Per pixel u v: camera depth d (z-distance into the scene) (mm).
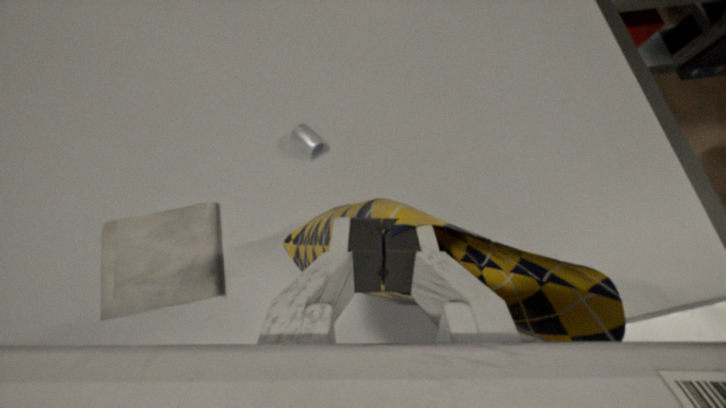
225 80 441
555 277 160
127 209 383
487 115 433
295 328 60
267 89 438
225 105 429
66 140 409
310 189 396
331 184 398
